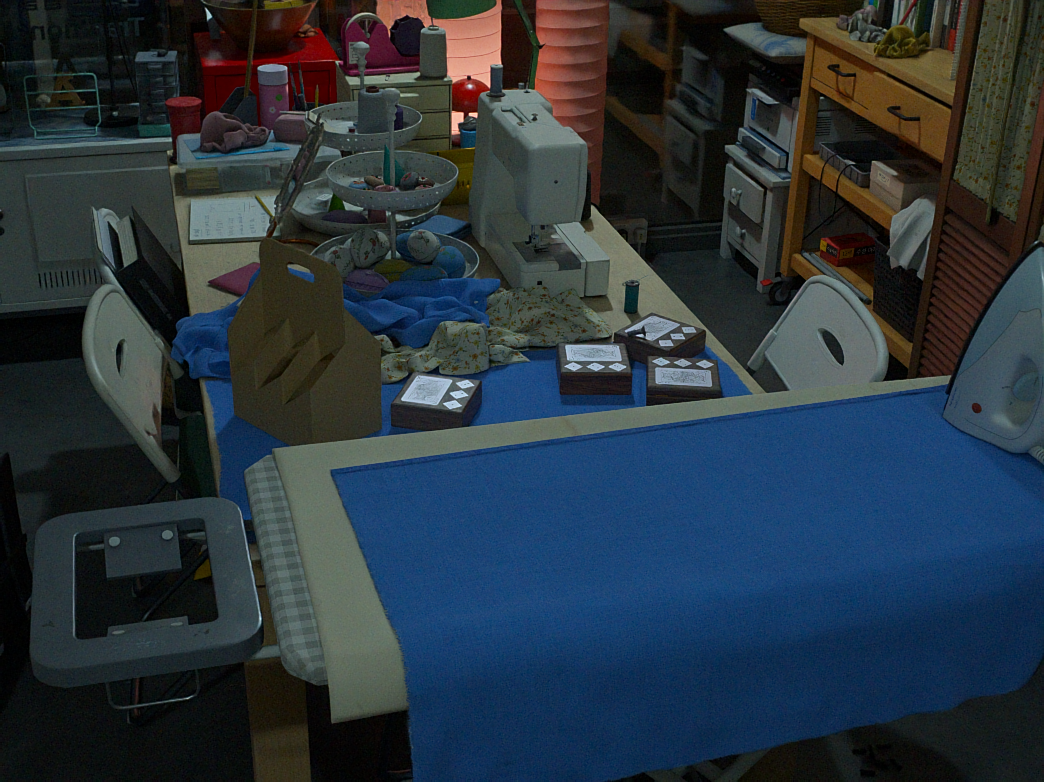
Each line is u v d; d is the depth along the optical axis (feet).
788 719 5.105
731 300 14.683
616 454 5.751
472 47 12.675
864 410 6.155
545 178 8.077
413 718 4.616
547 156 8.014
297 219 9.408
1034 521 5.360
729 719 5.021
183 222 9.508
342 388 6.666
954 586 5.070
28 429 11.833
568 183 8.130
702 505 5.412
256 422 6.938
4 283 12.532
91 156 12.228
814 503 5.444
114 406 7.298
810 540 5.208
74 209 12.392
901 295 12.469
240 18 12.205
